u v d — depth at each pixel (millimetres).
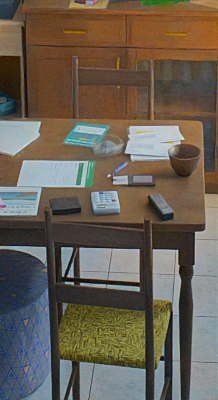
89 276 5488
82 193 4400
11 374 4560
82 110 6089
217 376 4784
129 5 5980
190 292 4305
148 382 3997
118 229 3833
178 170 4495
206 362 4871
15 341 4531
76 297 3957
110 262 5600
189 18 5921
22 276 4727
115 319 4231
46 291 4647
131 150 4702
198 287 5393
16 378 4575
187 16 5920
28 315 4546
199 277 5471
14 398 4607
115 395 4678
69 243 4293
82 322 4217
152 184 4447
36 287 4659
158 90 6349
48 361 4705
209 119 6519
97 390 4709
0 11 6066
